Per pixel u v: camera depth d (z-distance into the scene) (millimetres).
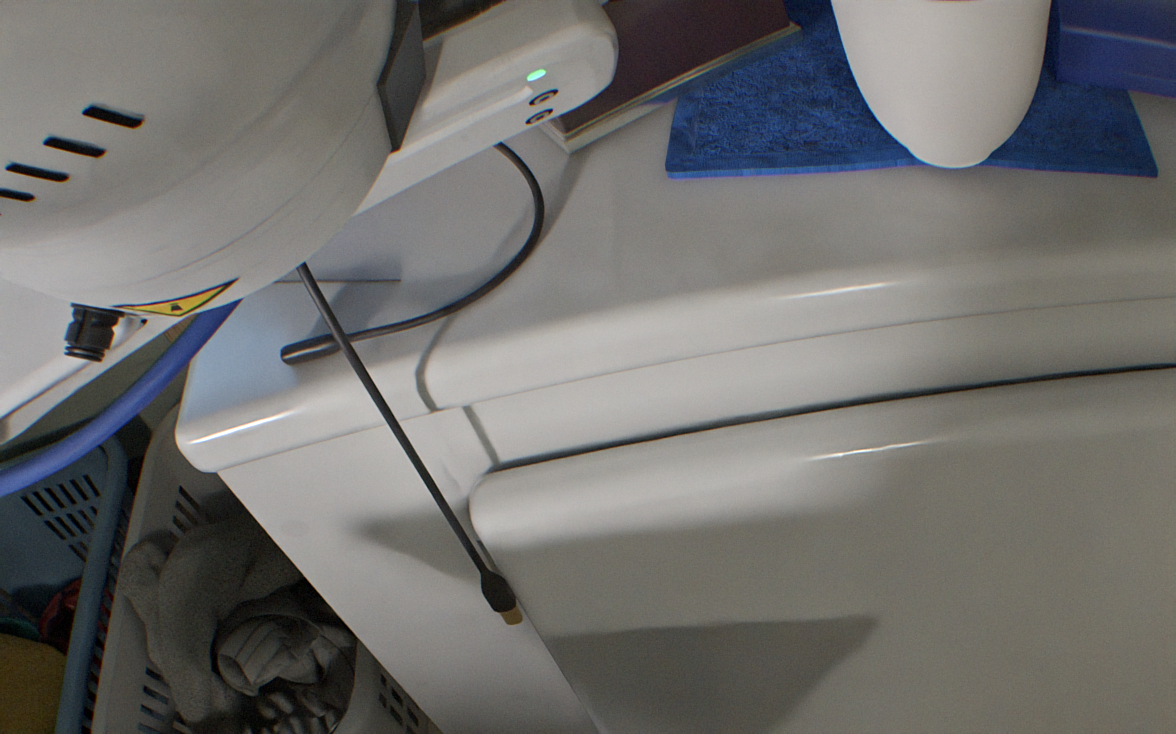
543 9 217
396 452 442
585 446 453
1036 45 310
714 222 388
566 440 448
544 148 425
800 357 415
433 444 440
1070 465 437
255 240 162
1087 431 418
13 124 75
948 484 445
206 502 1402
